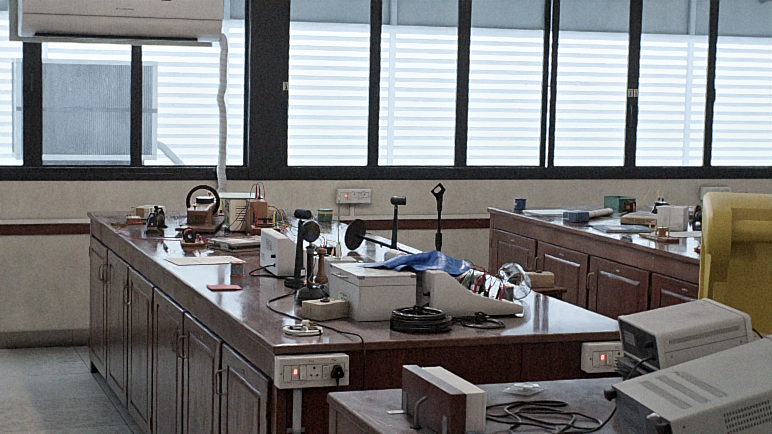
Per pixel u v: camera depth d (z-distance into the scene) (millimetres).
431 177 9440
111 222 7474
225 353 4903
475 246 9601
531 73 10863
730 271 4644
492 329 4648
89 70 8961
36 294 8689
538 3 10808
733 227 4507
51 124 8920
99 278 7415
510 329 4656
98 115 9005
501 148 10848
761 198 4908
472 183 9547
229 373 4852
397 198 6085
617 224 7987
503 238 8609
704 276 5093
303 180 9163
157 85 9097
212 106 10091
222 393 4924
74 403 7316
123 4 8421
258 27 8952
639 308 7089
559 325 4752
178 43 8780
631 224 8006
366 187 9306
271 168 9073
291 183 9139
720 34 11345
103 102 9010
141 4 8455
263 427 4434
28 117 8584
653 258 6984
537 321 4818
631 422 3113
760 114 11560
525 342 4570
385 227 9365
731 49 11374
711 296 4714
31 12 8258
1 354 8487
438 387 3293
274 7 8972
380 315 4754
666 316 3465
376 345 4403
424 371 3453
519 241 8396
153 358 6169
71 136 8967
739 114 11503
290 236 7051
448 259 4934
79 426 6859
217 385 5023
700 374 3098
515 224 8478
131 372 6717
